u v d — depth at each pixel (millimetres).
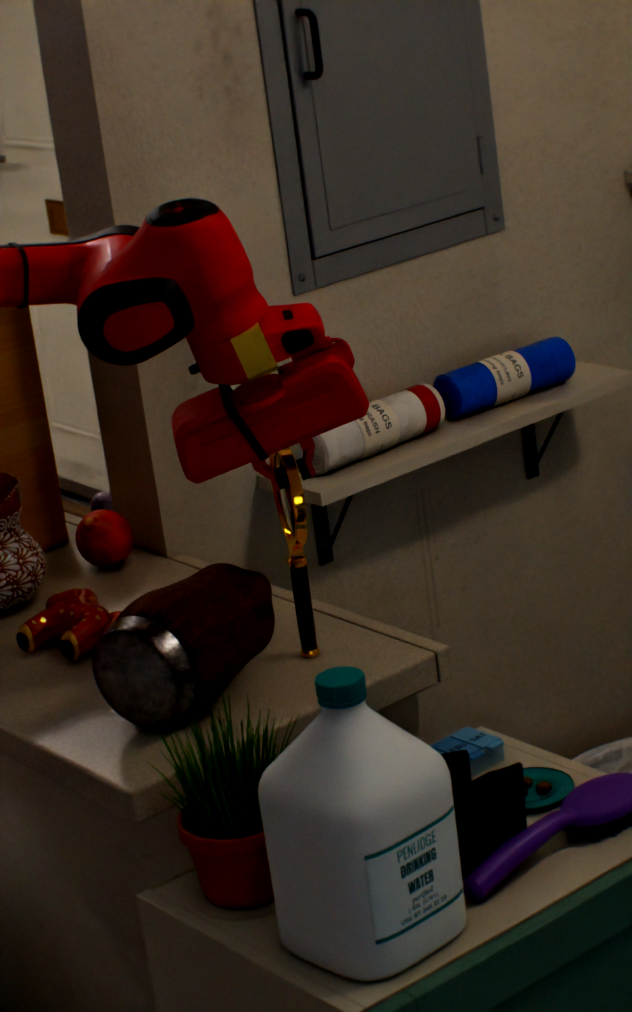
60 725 2224
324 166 2691
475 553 2993
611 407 3113
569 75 2944
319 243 2711
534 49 2894
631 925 2010
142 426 2614
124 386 2619
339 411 2178
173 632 2134
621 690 3240
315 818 1823
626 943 2010
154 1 2502
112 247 2144
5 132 5568
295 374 2156
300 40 2634
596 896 1958
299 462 2220
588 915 1956
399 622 2926
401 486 2883
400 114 2753
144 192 2543
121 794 2069
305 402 2172
